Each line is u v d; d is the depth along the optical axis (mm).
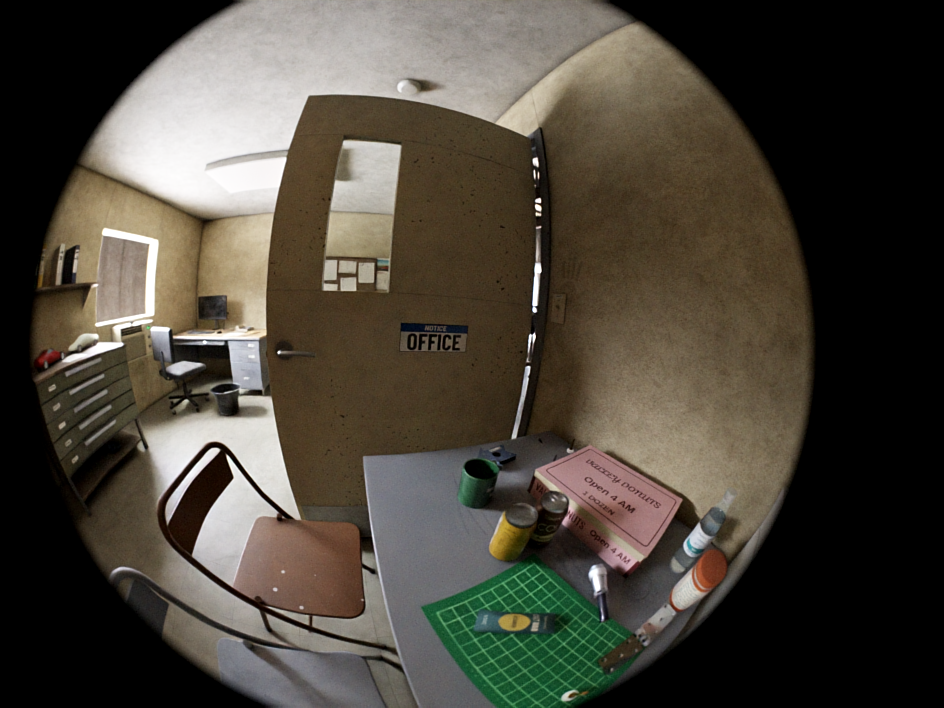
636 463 461
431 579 287
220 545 631
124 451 682
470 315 882
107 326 858
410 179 726
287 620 262
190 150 822
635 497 333
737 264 173
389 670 265
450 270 830
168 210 1494
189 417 1649
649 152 321
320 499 873
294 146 587
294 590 347
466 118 711
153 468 838
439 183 754
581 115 500
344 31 335
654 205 382
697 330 320
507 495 510
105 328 829
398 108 641
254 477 1232
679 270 356
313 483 850
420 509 468
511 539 299
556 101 580
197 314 2661
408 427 906
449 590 263
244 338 2265
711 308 274
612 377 597
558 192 755
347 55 513
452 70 658
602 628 102
